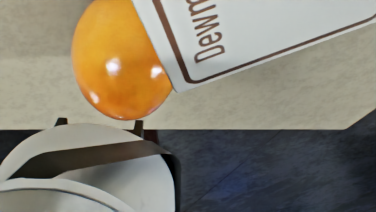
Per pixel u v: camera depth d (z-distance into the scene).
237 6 0.178
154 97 0.254
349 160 4.121
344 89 0.530
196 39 0.191
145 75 0.242
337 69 0.474
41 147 0.137
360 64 0.478
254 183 3.916
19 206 0.093
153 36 0.181
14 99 0.357
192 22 0.180
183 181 3.272
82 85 0.252
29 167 0.106
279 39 0.210
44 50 0.312
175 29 0.181
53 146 0.137
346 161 4.124
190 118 0.483
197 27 0.183
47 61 0.324
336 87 0.518
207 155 2.895
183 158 2.820
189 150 2.720
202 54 0.203
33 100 0.366
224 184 3.667
